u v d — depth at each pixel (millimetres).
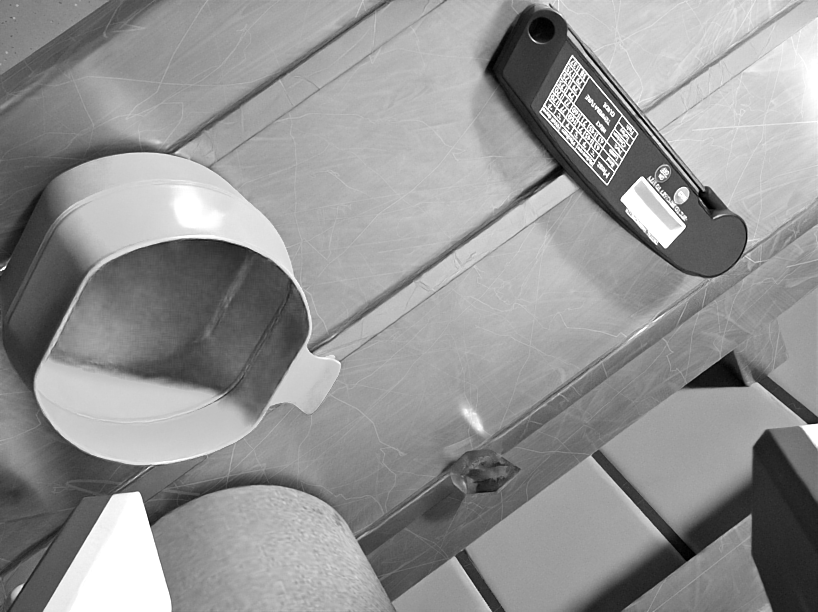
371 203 408
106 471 419
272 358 368
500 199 433
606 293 485
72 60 336
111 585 126
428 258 433
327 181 395
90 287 373
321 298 420
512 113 414
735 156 475
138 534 137
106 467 418
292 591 394
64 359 383
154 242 309
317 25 363
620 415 531
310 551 418
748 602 471
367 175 401
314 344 430
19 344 328
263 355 376
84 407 370
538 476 529
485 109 408
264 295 387
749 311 533
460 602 597
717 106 456
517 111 415
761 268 520
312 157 388
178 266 384
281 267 334
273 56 362
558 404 504
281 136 378
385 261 424
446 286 444
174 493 439
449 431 487
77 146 350
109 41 337
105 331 386
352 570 422
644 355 516
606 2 407
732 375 619
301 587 397
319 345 429
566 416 515
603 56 419
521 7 392
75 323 378
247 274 396
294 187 391
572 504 609
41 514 417
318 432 455
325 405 449
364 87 382
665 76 436
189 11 343
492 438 499
